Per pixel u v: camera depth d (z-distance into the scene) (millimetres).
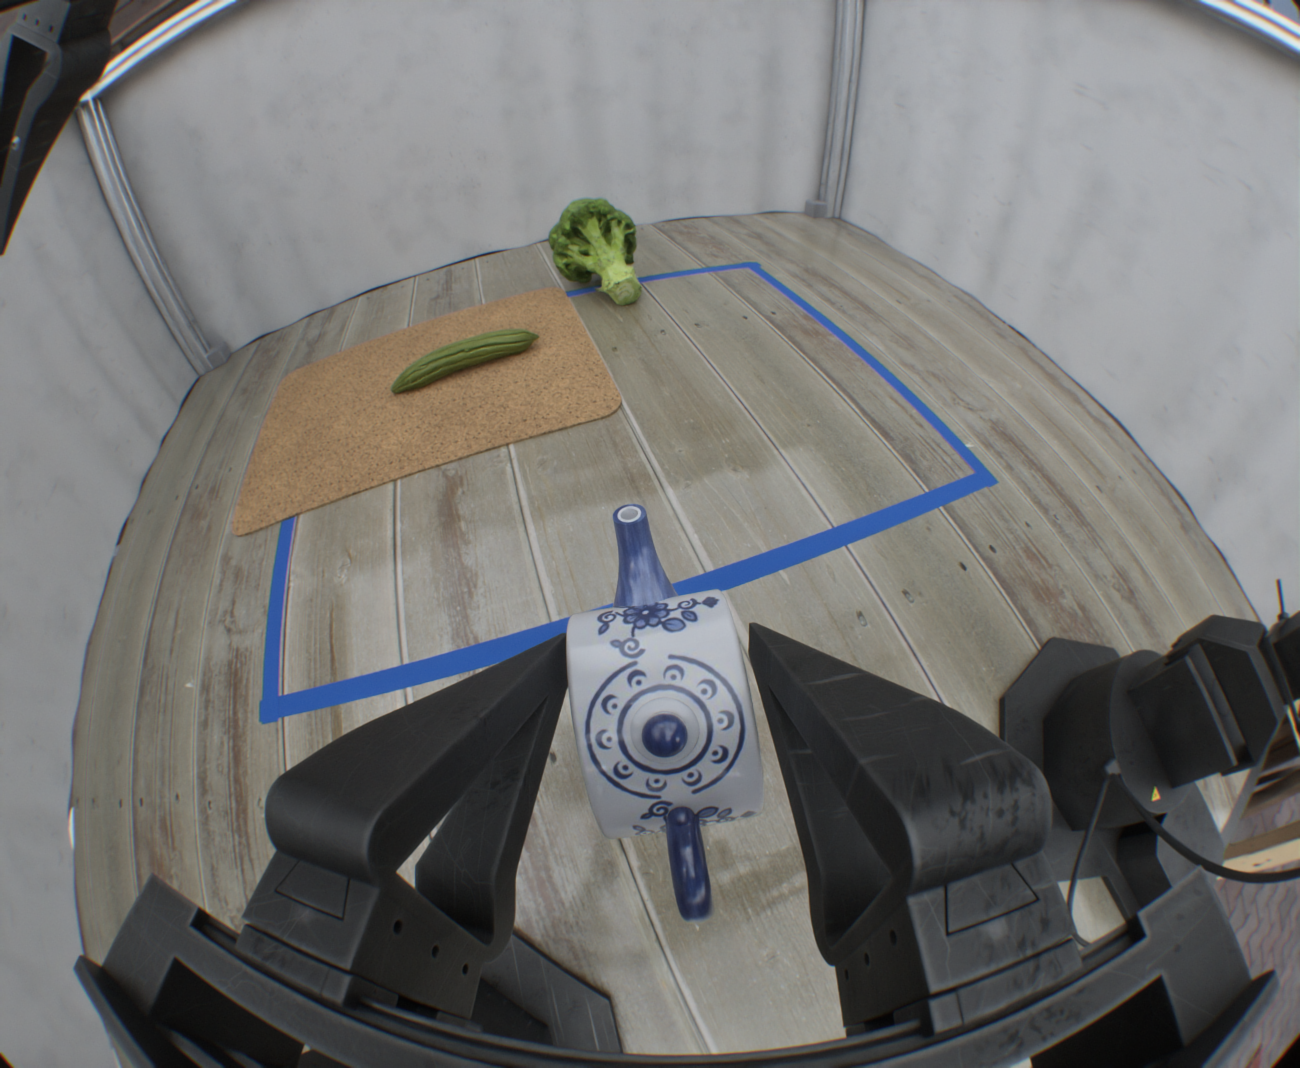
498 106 581
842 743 55
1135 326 388
